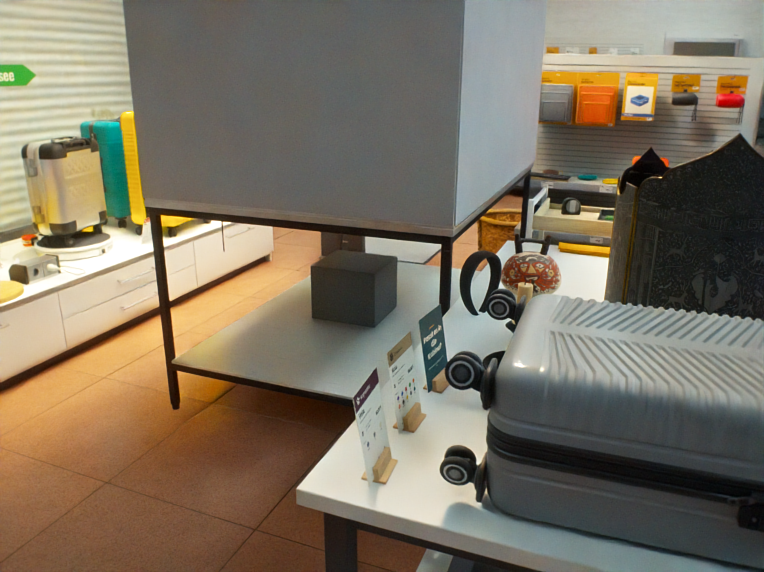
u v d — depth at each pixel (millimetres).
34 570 1745
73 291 2974
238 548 1853
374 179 1975
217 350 2635
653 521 790
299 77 1962
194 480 2161
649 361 834
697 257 1177
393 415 1143
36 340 2810
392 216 1990
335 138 1980
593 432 782
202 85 2093
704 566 789
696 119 3512
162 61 2121
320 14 1878
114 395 2719
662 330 940
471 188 2073
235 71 2035
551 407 795
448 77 1801
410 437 1075
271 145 2068
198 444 2372
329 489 937
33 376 2873
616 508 802
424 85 1832
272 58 1975
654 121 3596
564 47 6964
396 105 1879
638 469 774
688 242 1178
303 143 2025
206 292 4003
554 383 797
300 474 2205
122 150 3793
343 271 2857
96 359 3056
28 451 2302
